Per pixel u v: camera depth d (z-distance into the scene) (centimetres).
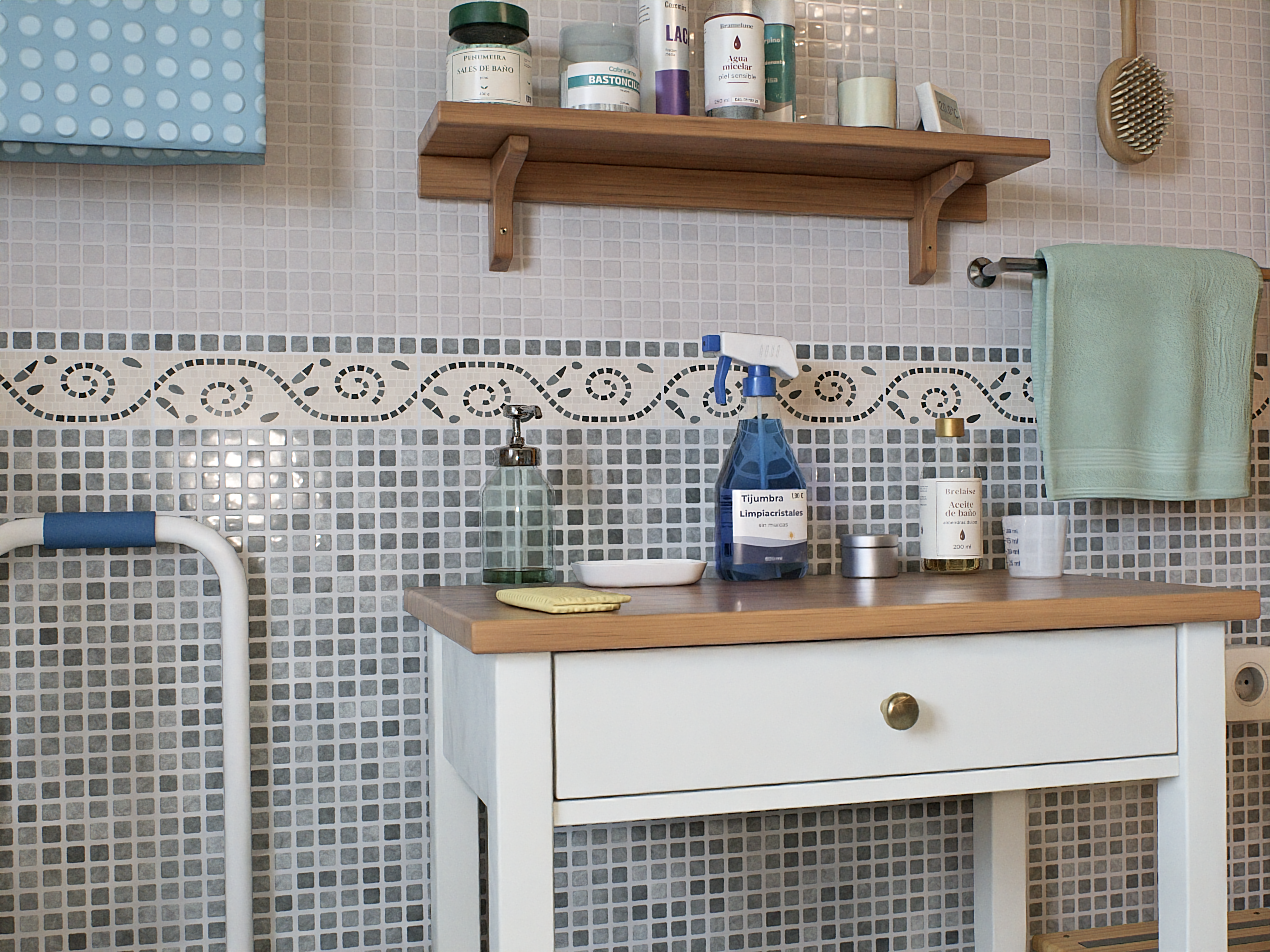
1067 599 114.3
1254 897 168.2
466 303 143.6
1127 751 118.4
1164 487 155.5
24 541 128.8
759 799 109.7
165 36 125.2
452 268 143.2
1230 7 169.0
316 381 139.4
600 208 147.5
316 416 139.4
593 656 106.1
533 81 145.7
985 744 114.8
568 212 146.5
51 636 132.5
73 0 122.9
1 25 121.2
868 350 155.5
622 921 147.1
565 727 105.4
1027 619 113.1
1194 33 167.5
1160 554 165.2
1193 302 156.7
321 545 139.4
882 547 143.2
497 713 103.6
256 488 137.8
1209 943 119.7
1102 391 153.5
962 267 158.7
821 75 154.4
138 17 124.5
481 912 143.1
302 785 138.5
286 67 139.0
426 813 141.8
